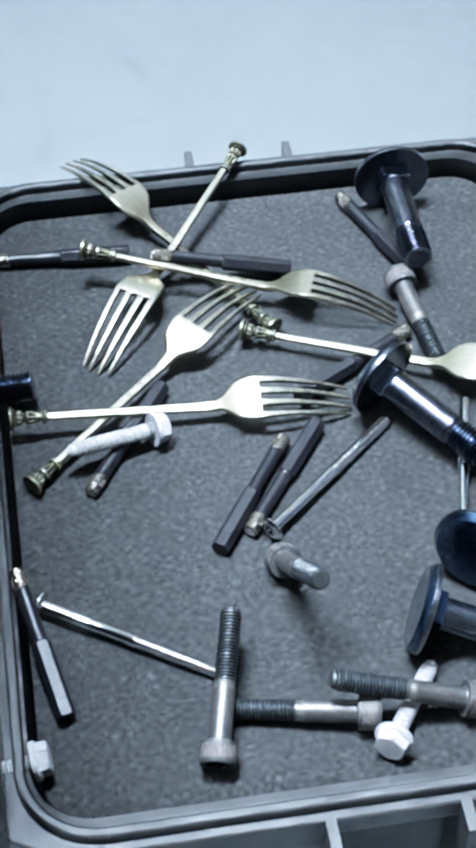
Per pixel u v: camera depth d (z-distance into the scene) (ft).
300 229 3.001
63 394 2.740
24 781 2.219
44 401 2.730
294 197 3.057
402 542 2.540
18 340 2.820
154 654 2.392
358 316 2.858
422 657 2.404
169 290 2.900
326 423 2.698
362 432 2.685
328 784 2.269
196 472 2.631
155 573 2.502
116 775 2.280
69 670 2.390
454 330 2.835
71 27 4.063
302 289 2.810
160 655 2.387
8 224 3.015
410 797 2.217
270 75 3.938
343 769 2.285
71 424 2.697
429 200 3.052
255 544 2.538
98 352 2.772
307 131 3.802
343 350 2.760
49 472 2.599
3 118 3.834
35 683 2.375
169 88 3.906
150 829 2.173
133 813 2.205
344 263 2.944
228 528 2.523
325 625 2.440
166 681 2.378
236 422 2.699
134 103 3.870
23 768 2.232
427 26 4.063
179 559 2.519
